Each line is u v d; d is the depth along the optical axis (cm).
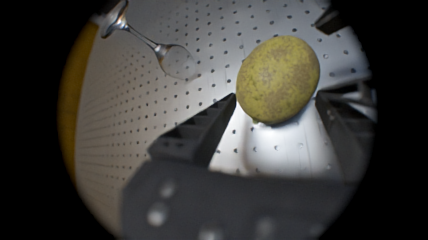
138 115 28.4
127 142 28.6
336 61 14.6
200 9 26.1
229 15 22.6
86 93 45.8
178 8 29.5
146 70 30.0
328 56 15.1
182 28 27.3
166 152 7.9
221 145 19.2
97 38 53.6
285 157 15.5
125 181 27.0
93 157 35.2
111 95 35.6
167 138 9.1
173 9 30.3
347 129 6.8
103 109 36.5
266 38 19.0
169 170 6.2
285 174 15.1
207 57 23.0
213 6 24.7
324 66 15.1
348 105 9.0
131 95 30.9
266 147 16.6
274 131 16.5
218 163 18.9
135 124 28.3
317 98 12.0
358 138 6.3
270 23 19.4
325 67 15.1
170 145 8.4
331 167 13.2
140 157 26.0
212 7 24.8
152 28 32.6
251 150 17.3
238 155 17.9
